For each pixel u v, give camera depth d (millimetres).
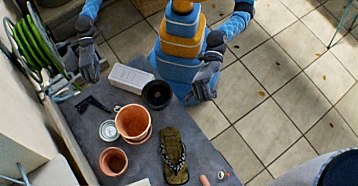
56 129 1307
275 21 2481
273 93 2178
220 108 2130
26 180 773
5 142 674
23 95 1047
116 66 1234
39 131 999
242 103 2145
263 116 2097
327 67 2276
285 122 2074
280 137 2025
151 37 2411
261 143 2009
